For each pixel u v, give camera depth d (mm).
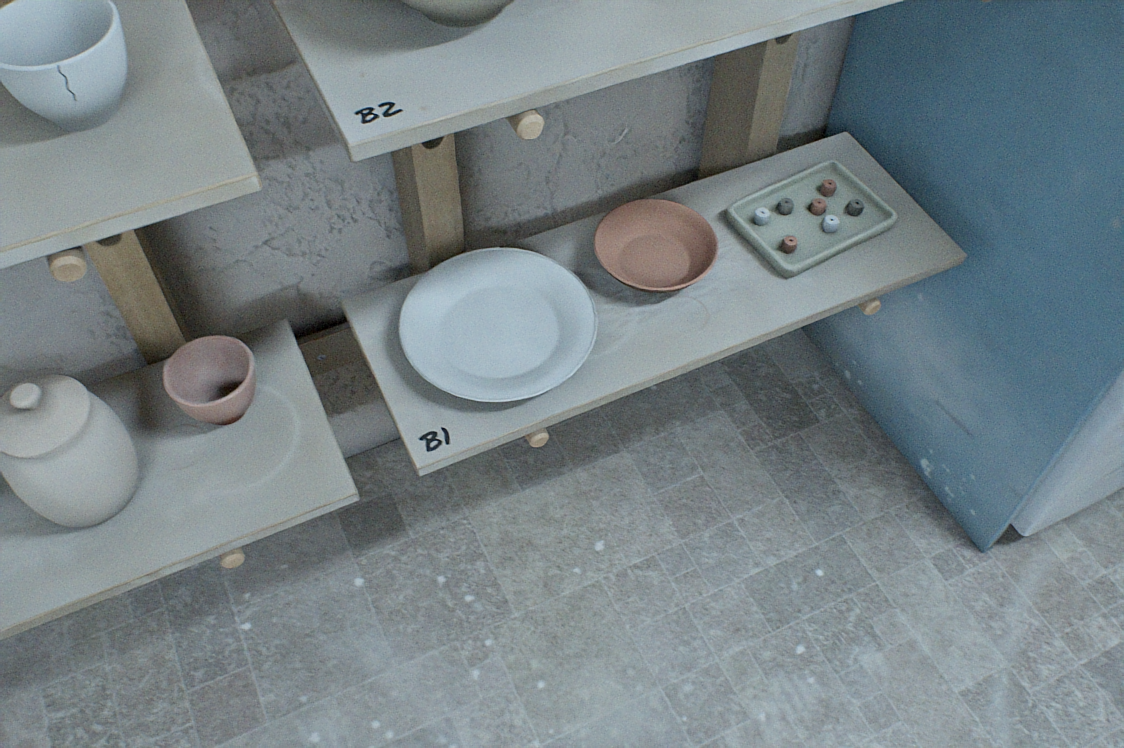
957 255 1147
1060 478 1286
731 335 1073
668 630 1362
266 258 1171
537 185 1281
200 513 937
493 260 1103
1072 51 995
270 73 996
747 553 1434
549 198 1309
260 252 1160
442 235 1100
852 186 1199
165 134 657
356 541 1444
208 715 1289
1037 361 1195
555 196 1311
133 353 1187
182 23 730
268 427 995
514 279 1100
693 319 1085
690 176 1402
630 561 1426
